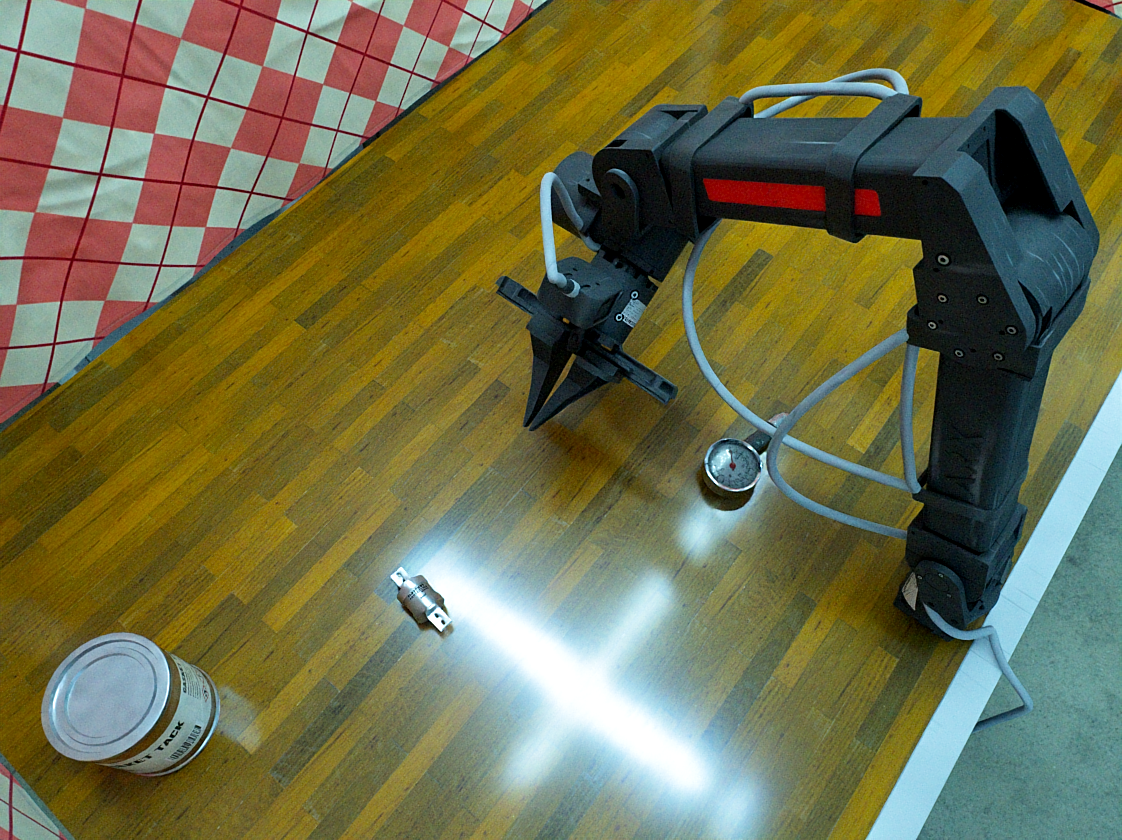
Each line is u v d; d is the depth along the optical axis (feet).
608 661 2.276
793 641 2.303
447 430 2.632
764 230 3.044
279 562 2.417
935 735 2.192
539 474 2.556
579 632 2.316
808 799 2.107
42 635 2.312
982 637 2.319
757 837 2.064
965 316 1.413
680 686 2.244
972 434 1.672
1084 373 2.738
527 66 3.493
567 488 2.533
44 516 2.488
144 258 2.727
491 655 2.284
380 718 2.203
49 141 2.262
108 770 2.141
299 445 2.606
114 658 1.971
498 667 2.268
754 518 2.484
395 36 3.090
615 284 1.932
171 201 2.696
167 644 2.300
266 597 2.365
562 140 3.275
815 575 2.397
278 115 2.832
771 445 1.902
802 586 2.381
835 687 2.242
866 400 2.687
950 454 1.754
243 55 2.592
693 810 2.094
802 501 2.079
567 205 2.019
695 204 1.772
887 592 2.372
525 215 3.081
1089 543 5.170
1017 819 4.407
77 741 1.873
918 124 1.436
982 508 1.805
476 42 3.470
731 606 2.352
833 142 1.505
